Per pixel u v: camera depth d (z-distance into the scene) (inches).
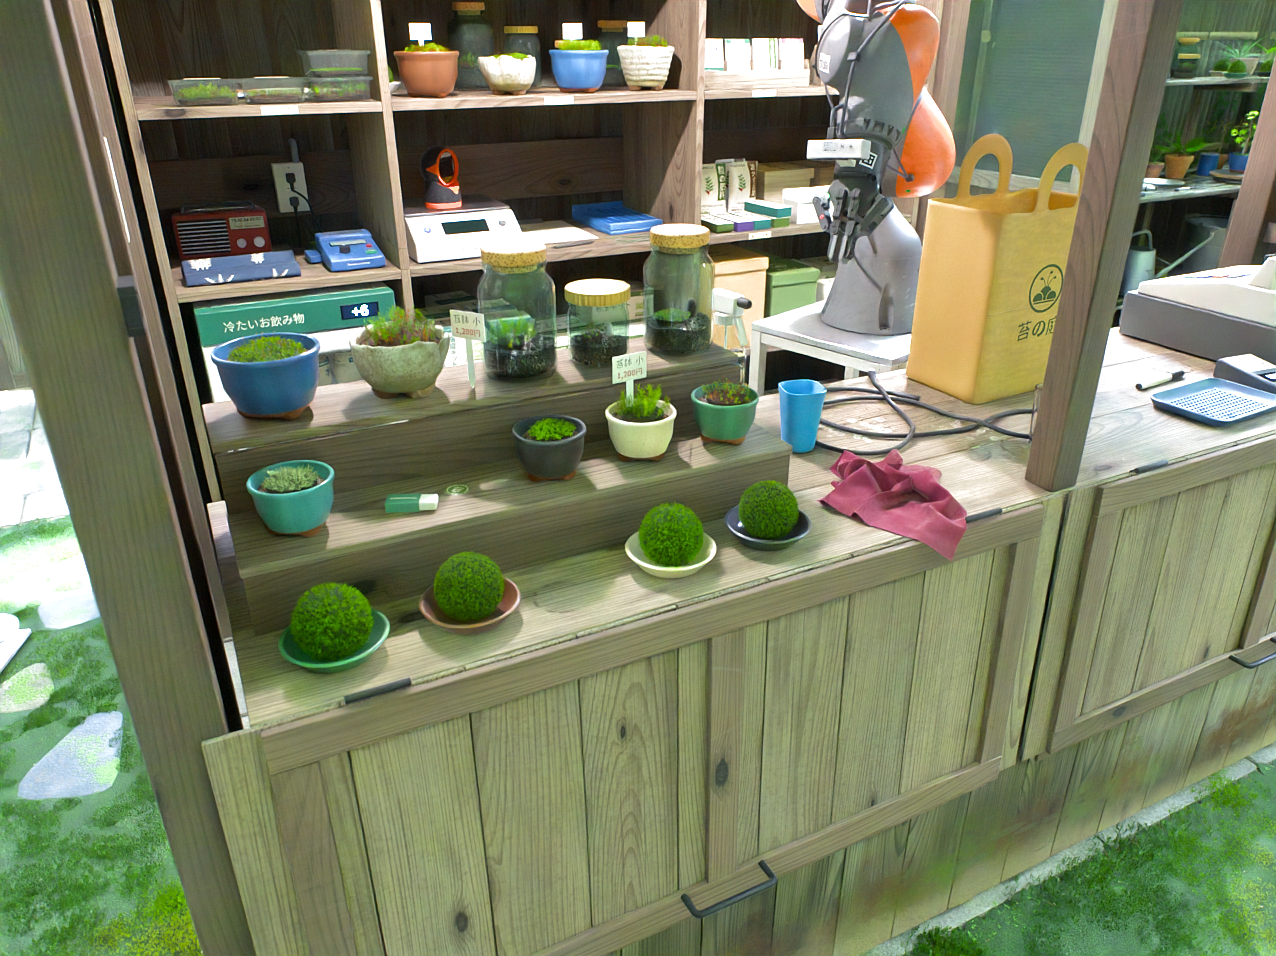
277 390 41.50
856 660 47.89
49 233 25.44
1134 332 76.28
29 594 102.58
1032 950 62.69
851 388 65.09
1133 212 45.16
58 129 24.65
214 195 94.95
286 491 38.48
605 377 48.33
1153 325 74.67
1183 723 69.86
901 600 47.83
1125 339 76.49
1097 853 70.21
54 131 24.62
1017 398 64.24
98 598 29.85
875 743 51.14
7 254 25.19
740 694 44.19
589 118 110.90
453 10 99.58
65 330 26.51
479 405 45.64
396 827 38.33
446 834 39.66
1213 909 65.44
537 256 45.37
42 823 72.65
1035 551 50.83
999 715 54.95
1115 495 52.39
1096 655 58.37
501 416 45.98
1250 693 73.23
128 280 27.60
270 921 37.13
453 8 93.56
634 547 44.53
